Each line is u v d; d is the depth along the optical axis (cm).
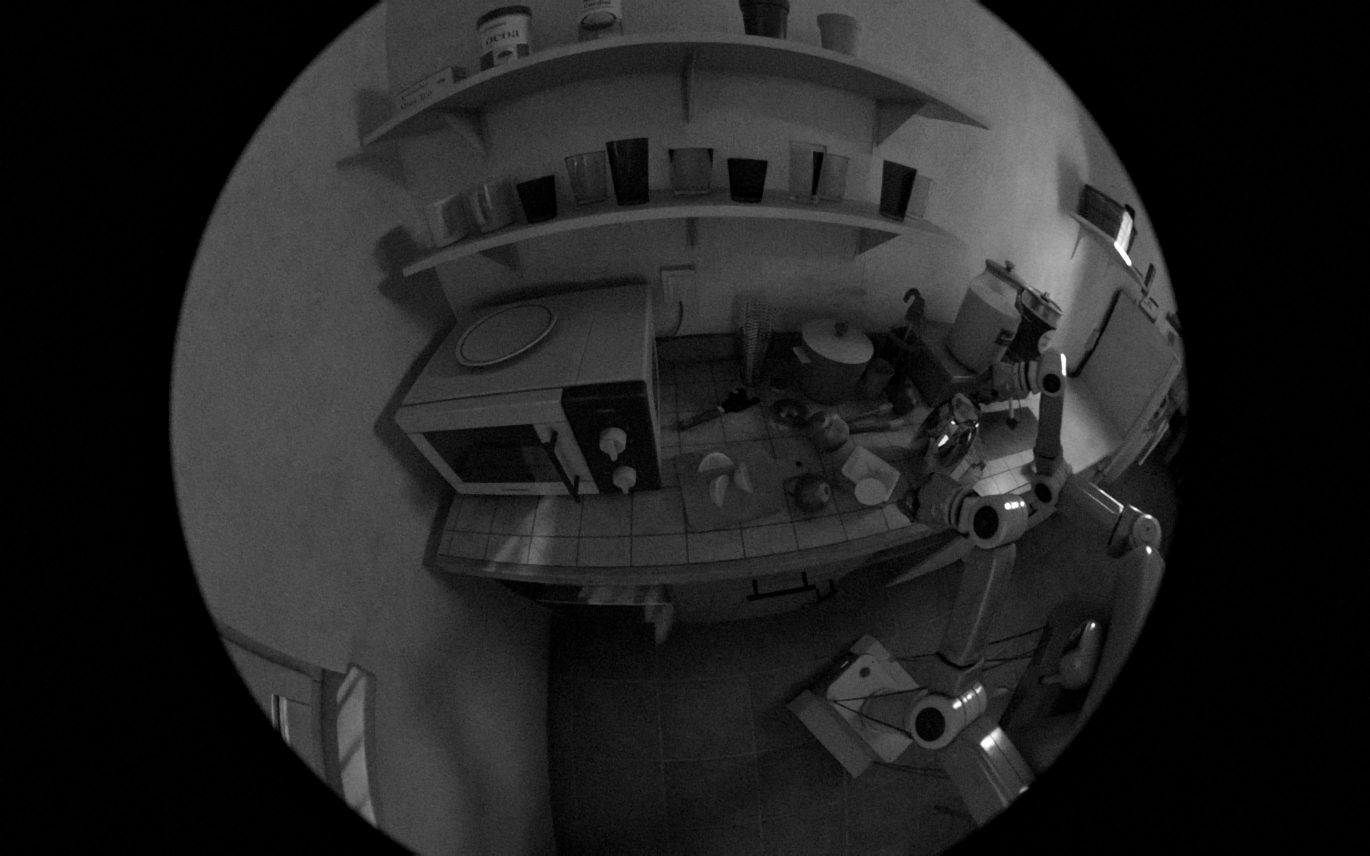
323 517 29.6
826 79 34.0
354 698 19.4
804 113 44.0
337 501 33.5
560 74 31.0
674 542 55.8
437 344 66.7
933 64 26.2
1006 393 42.2
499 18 17.0
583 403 43.4
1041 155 30.5
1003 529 23.0
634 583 54.4
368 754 13.1
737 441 70.6
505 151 46.4
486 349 51.5
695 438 71.8
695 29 30.9
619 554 54.5
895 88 27.0
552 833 43.1
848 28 20.5
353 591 31.8
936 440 48.7
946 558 95.8
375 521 42.1
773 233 65.3
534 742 68.7
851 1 19.8
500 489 59.4
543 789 57.3
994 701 25.7
